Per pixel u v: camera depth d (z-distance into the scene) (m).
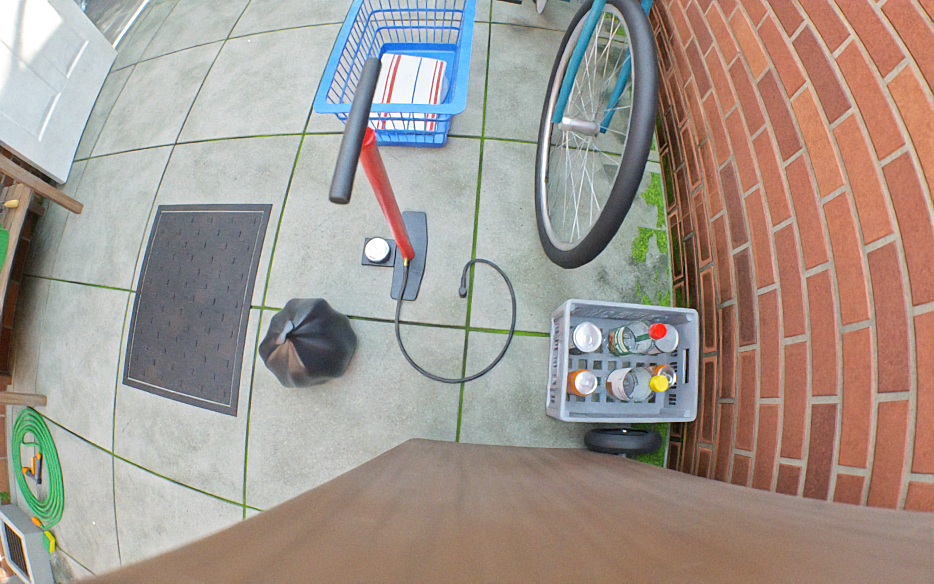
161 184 1.170
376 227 1.105
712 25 0.732
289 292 1.066
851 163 0.381
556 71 0.965
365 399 0.998
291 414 0.989
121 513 0.895
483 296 1.056
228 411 0.984
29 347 1.031
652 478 0.508
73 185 1.204
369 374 1.013
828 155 0.434
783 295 0.572
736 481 0.620
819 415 0.435
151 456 0.950
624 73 0.674
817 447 0.422
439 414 0.988
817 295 0.478
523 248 1.085
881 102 0.287
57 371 1.009
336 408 0.993
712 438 0.748
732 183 0.748
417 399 0.997
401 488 0.413
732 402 0.701
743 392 0.665
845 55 0.336
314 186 1.141
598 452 0.854
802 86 0.469
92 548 0.846
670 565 0.194
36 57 0.824
